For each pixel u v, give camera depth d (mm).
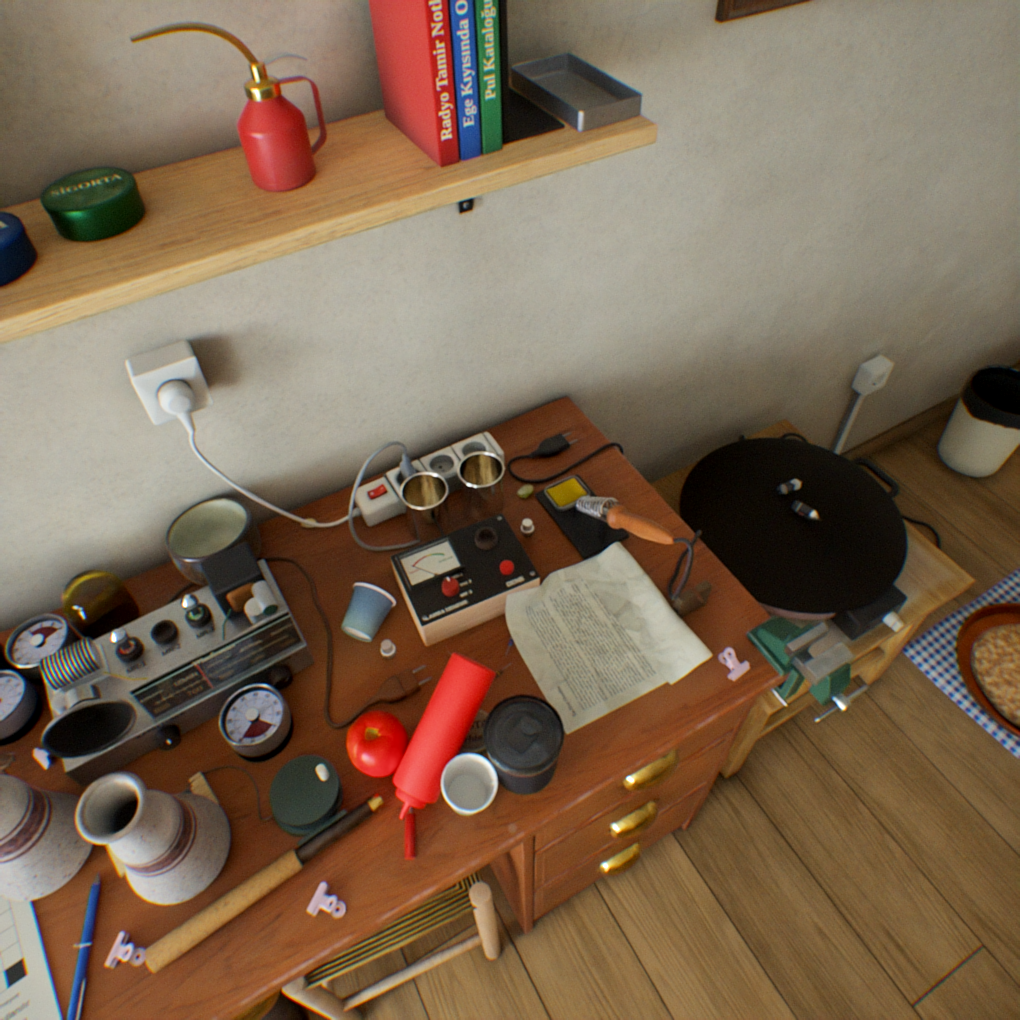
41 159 694
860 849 1491
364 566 1073
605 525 1050
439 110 683
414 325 1046
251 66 640
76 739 829
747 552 1346
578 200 1045
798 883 1455
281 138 666
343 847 822
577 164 757
